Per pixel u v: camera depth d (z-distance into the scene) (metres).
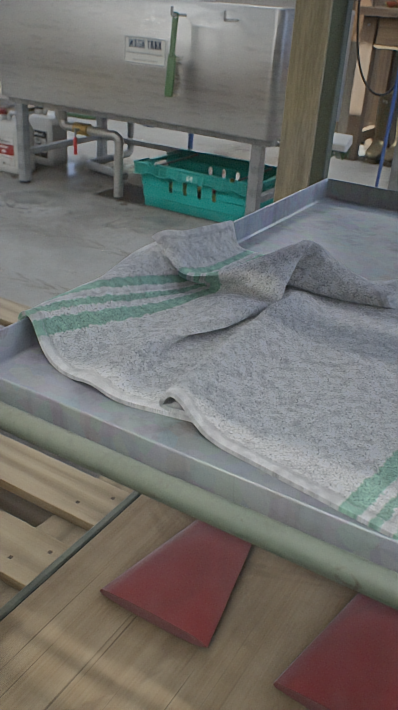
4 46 3.089
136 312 0.684
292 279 0.759
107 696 0.690
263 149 2.709
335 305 0.743
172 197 3.096
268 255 0.745
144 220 2.989
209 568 0.826
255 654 0.745
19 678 0.702
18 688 0.692
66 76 2.977
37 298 2.197
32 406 0.505
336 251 0.913
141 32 2.717
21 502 1.313
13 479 1.167
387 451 0.508
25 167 3.361
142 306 0.695
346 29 1.038
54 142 3.517
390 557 0.390
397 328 0.701
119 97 2.879
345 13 1.022
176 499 0.417
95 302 0.656
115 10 2.739
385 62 4.435
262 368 0.601
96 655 0.731
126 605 0.784
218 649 0.748
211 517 0.407
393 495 0.464
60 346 0.609
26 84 3.105
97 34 2.822
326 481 0.473
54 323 0.615
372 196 1.118
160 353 0.610
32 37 2.993
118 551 0.867
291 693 0.695
